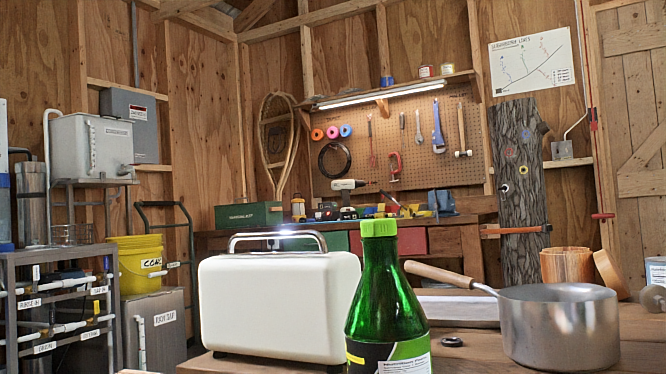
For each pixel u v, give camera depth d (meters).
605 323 0.574
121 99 2.811
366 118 3.307
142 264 2.230
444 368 0.630
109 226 2.627
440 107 3.099
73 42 2.657
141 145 2.909
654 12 2.662
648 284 0.913
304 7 3.629
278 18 3.810
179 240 3.150
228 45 3.878
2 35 2.368
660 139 2.623
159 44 3.223
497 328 0.802
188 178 3.393
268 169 3.829
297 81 3.718
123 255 2.209
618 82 2.736
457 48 3.151
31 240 2.137
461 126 2.995
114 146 2.419
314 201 3.527
